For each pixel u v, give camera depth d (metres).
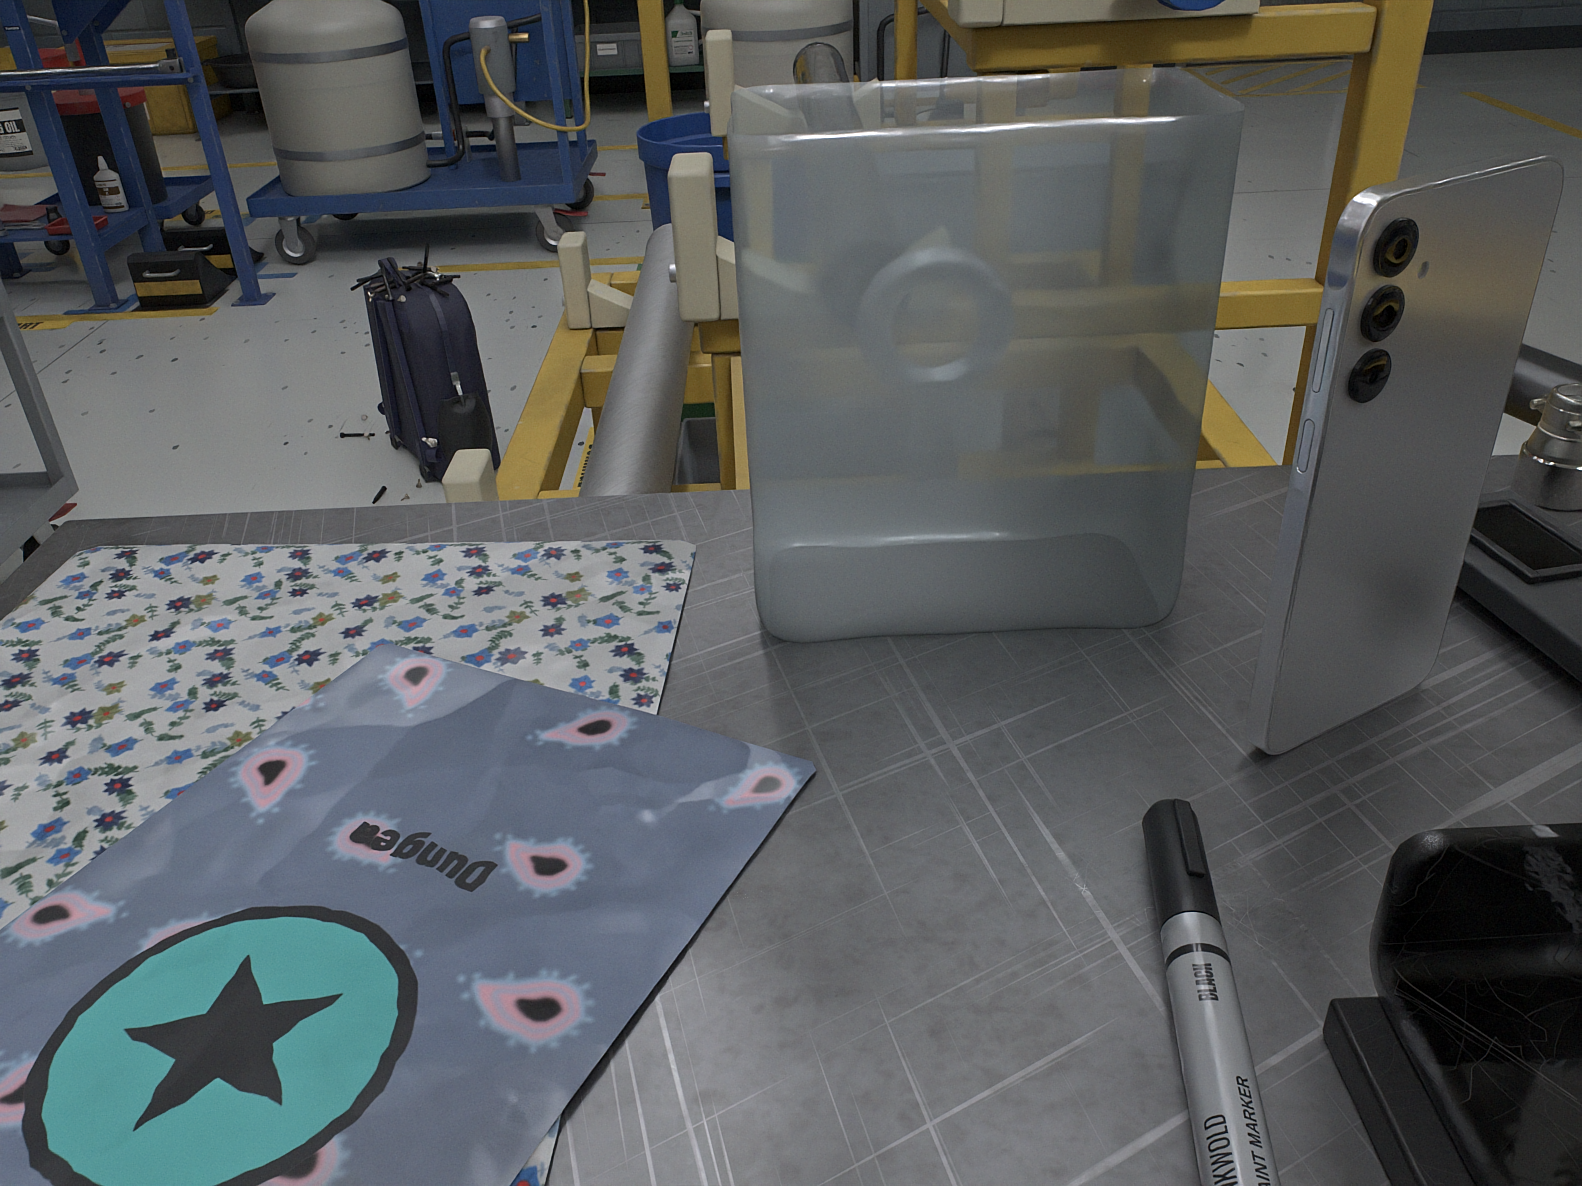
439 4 4.058
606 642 0.444
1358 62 0.885
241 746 0.401
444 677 0.427
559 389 1.451
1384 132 0.889
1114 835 0.353
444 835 0.360
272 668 0.439
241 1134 0.279
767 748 0.393
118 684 0.435
